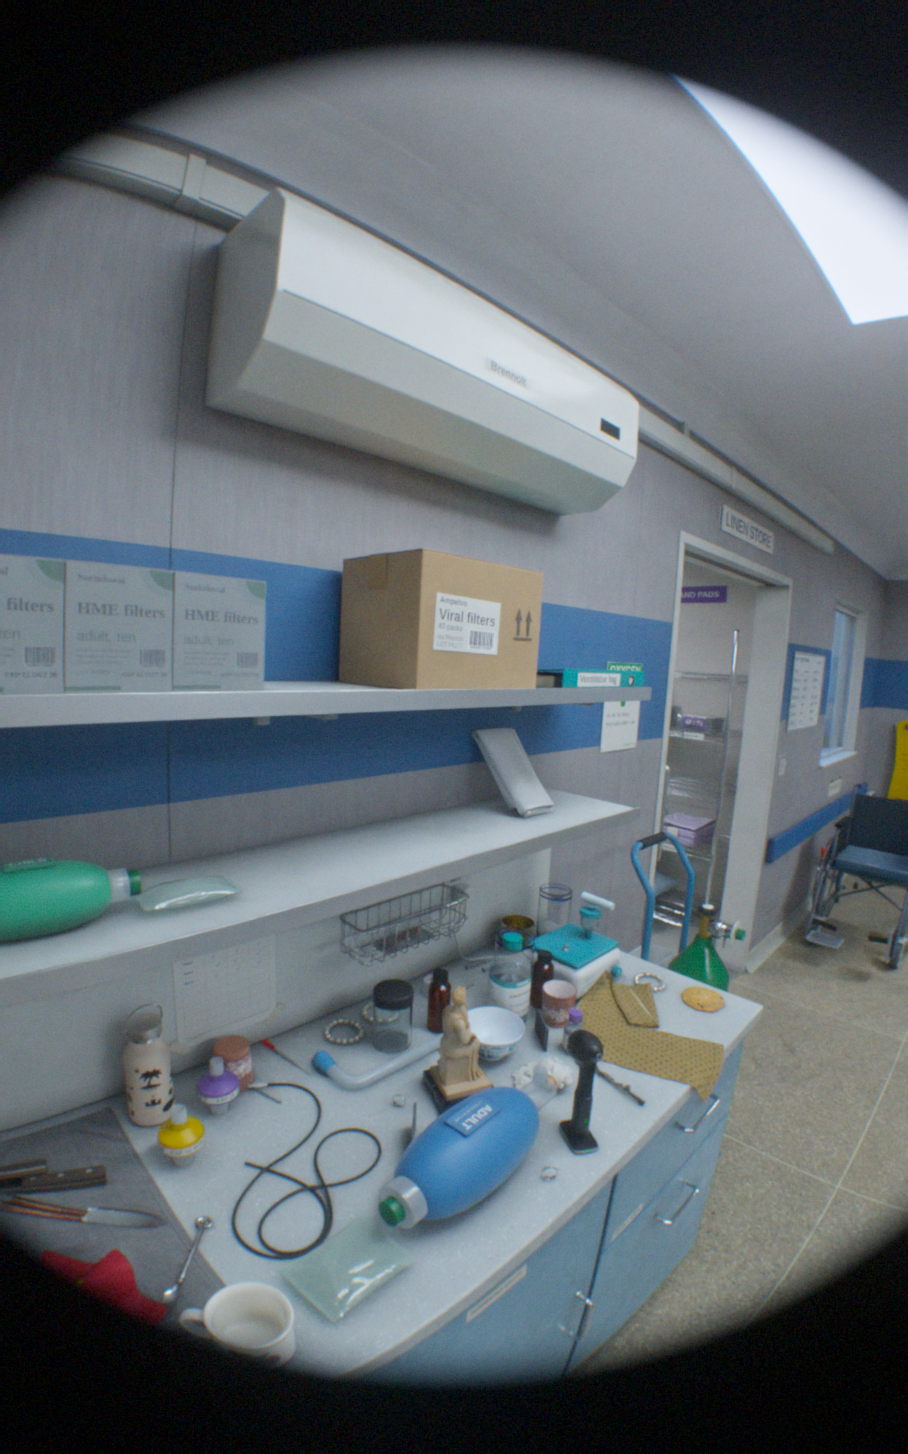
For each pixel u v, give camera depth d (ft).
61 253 2.350
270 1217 2.328
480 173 3.283
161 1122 2.799
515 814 4.410
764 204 3.265
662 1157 3.406
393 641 3.218
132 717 2.065
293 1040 3.615
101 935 2.257
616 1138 2.903
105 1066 2.924
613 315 4.791
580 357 5.011
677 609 6.675
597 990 4.282
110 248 2.491
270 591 3.330
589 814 4.512
